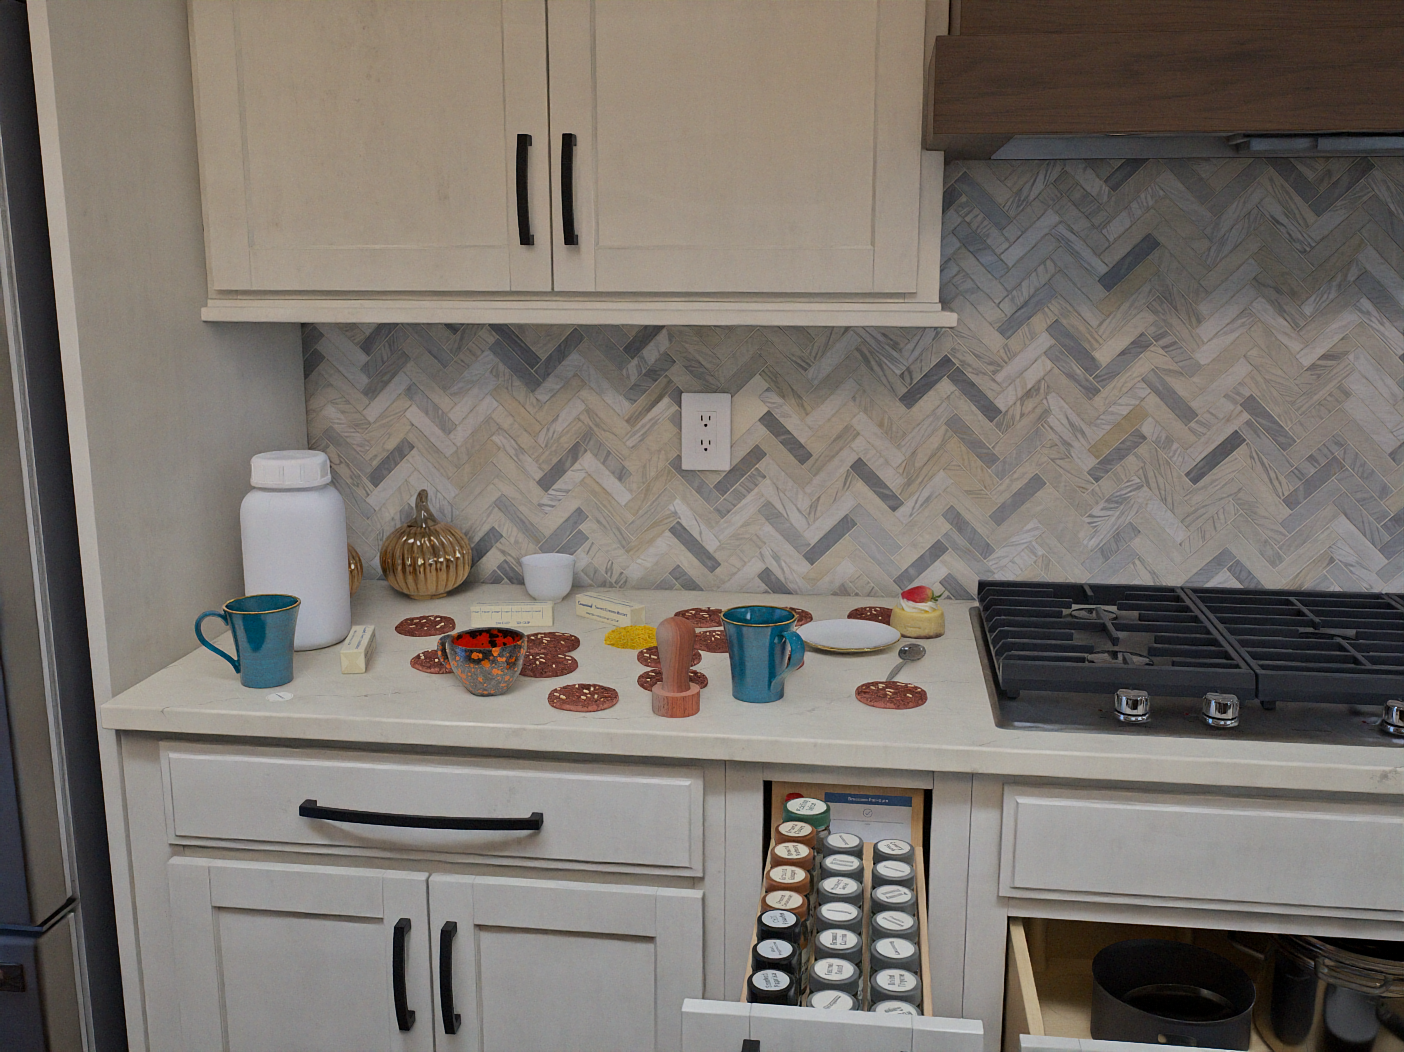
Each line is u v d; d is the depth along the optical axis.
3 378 1.508
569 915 1.623
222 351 1.915
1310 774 1.446
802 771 1.567
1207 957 1.669
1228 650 1.674
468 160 1.768
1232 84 1.383
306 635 1.831
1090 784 1.523
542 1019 1.667
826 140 1.702
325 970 1.695
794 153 1.710
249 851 1.689
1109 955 1.680
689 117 1.719
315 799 1.637
